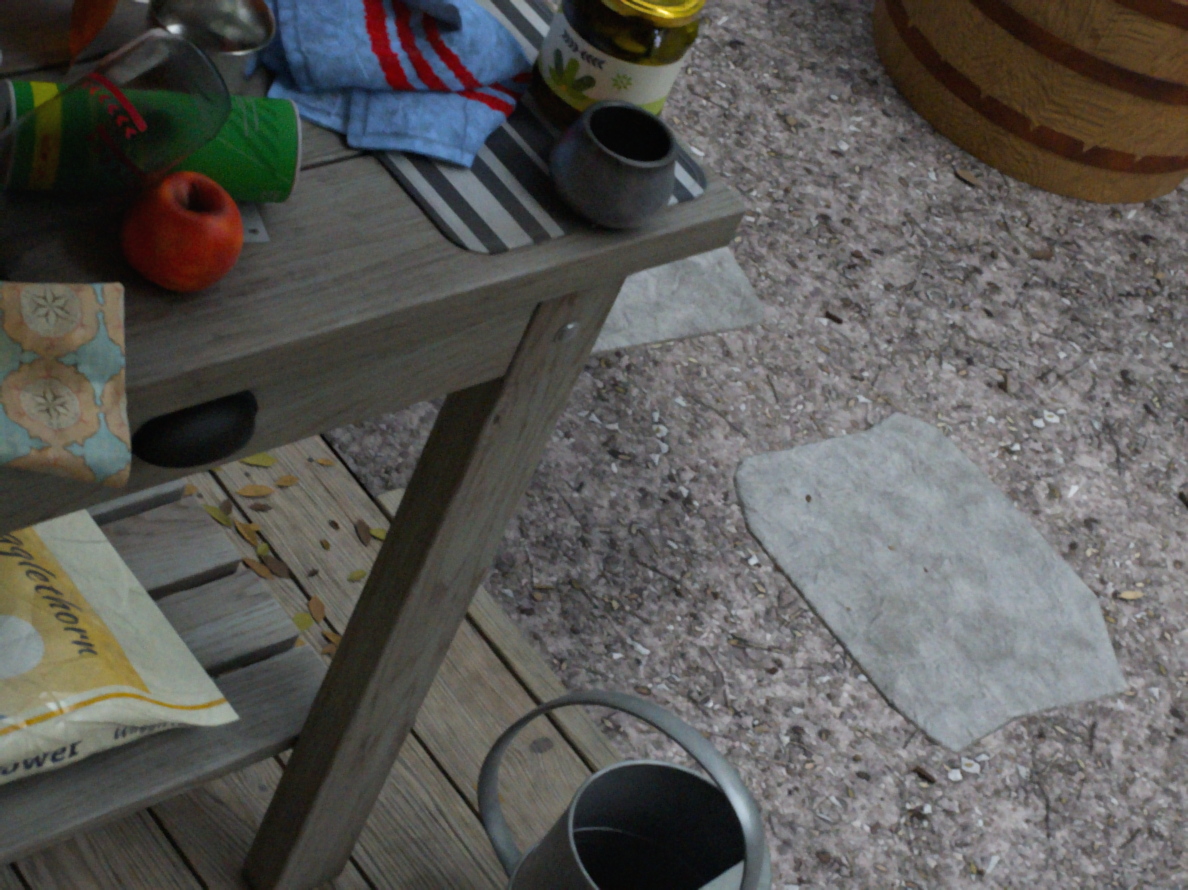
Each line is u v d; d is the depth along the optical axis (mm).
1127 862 2790
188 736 2234
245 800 2459
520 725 2340
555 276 1776
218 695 2232
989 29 3483
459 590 2143
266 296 1646
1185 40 3396
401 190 1762
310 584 2672
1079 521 3155
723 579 2881
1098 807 2832
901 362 3252
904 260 3401
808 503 3006
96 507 2376
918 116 3645
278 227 1695
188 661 2247
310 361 1659
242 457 1776
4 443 1481
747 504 2971
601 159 1764
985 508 3106
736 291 3230
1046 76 3475
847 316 3279
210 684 2237
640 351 3099
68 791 2155
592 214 1783
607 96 1825
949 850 2716
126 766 2191
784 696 2790
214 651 2308
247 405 1714
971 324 3354
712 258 3260
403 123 1779
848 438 3110
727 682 2776
